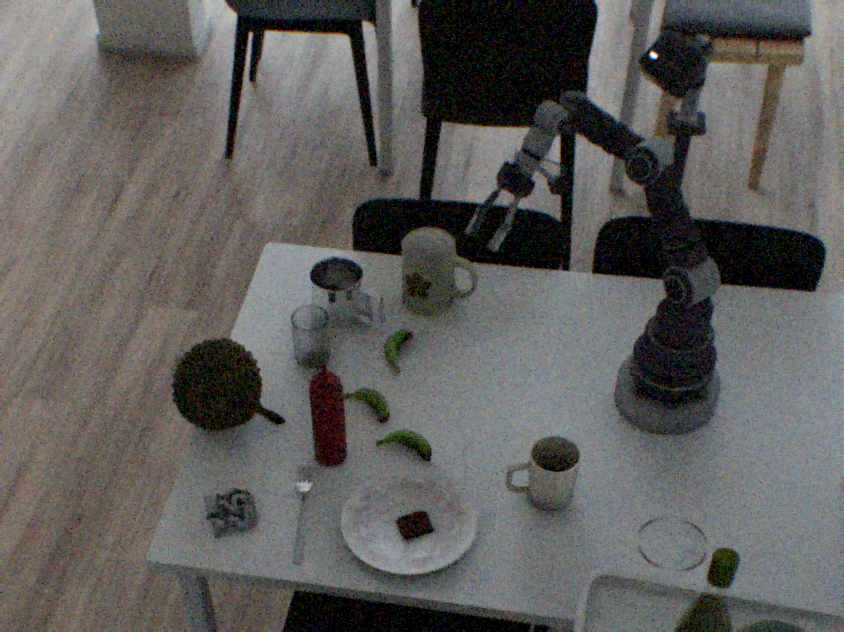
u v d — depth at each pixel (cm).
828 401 210.7
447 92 308.2
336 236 364.1
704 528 194.0
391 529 194.9
